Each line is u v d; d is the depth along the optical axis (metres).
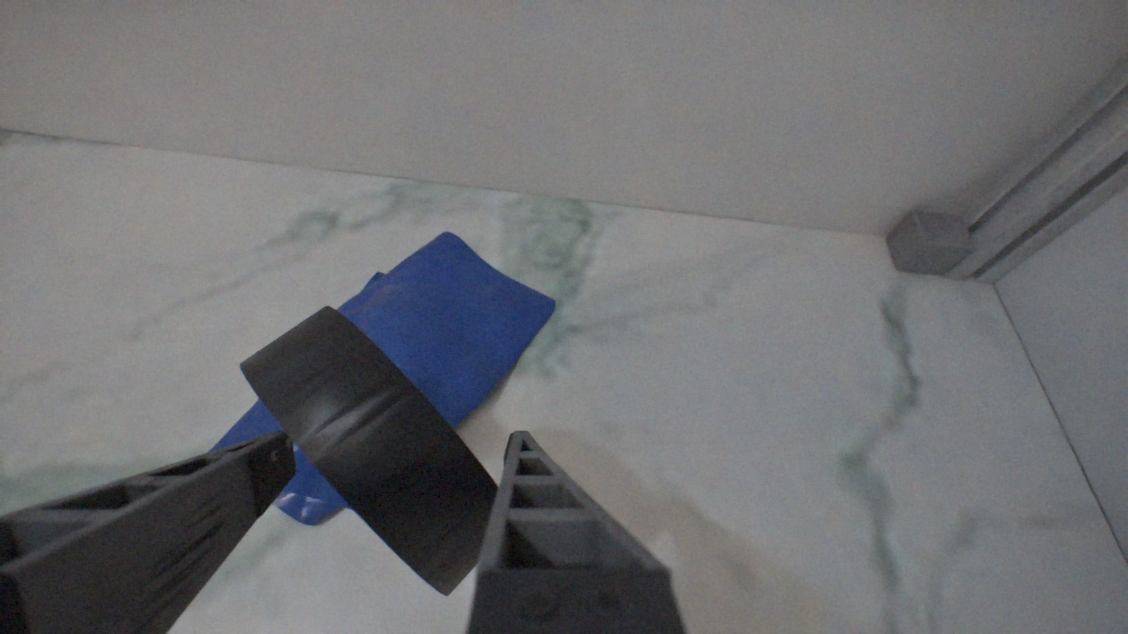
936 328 0.362
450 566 0.111
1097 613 0.262
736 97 0.324
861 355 0.346
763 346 0.346
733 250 0.395
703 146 0.359
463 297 0.336
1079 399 0.314
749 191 0.389
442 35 0.312
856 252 0.401
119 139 0.422
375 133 0.384
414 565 0.103
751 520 0.280
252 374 0.109
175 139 0.415
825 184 0.374
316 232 0.383
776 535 0.276
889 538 0.278
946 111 0.315
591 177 0.396
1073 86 0.293
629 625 0.053
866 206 0.387
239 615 0.242
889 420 0.319
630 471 0.292
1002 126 0.319
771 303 0.367
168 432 0.291
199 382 0.309
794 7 0.275
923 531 0.281
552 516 0.077
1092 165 0.292
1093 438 0.303
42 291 0.340
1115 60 0.278
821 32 0.284
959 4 0.264
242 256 0.366
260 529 0.264
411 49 0.323
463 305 0.331
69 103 0.395
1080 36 0.270
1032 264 0.358
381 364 0.107
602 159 0.380
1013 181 0.338
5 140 0.423
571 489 0.088
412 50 0.323
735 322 0.356
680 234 0.402
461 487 0.107
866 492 0.292
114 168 0.411
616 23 0.294
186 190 0.401
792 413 0.318
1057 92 0.297
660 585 0.059
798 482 0.293
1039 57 0.282
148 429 0.291
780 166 0.366
